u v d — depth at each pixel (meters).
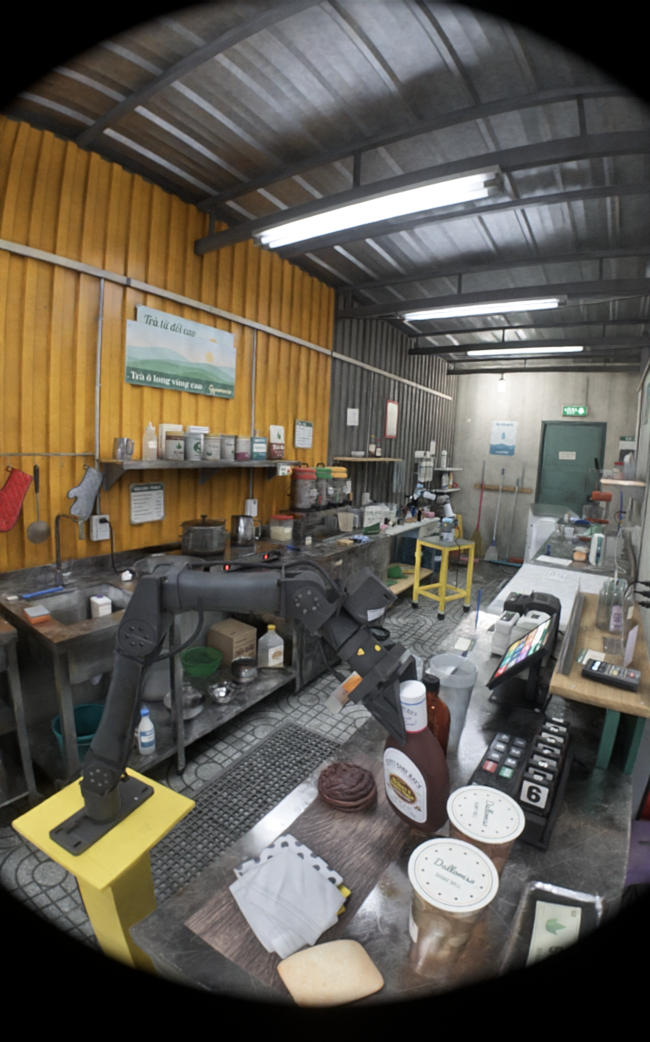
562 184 2.004
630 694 0.805
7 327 1.721
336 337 3.787
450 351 4.772
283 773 1.985
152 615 0.617
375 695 0.616
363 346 4.201
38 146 1.670
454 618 4.064
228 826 1.650
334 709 0.650
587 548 3.159
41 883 1.251
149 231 2.211
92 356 2.063
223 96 1.613
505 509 6.387
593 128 1.583
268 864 0.559
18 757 1.807
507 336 4.859
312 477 3.211
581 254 2.692
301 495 3.195
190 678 2.487
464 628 1.524
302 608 0.636
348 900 0.537
